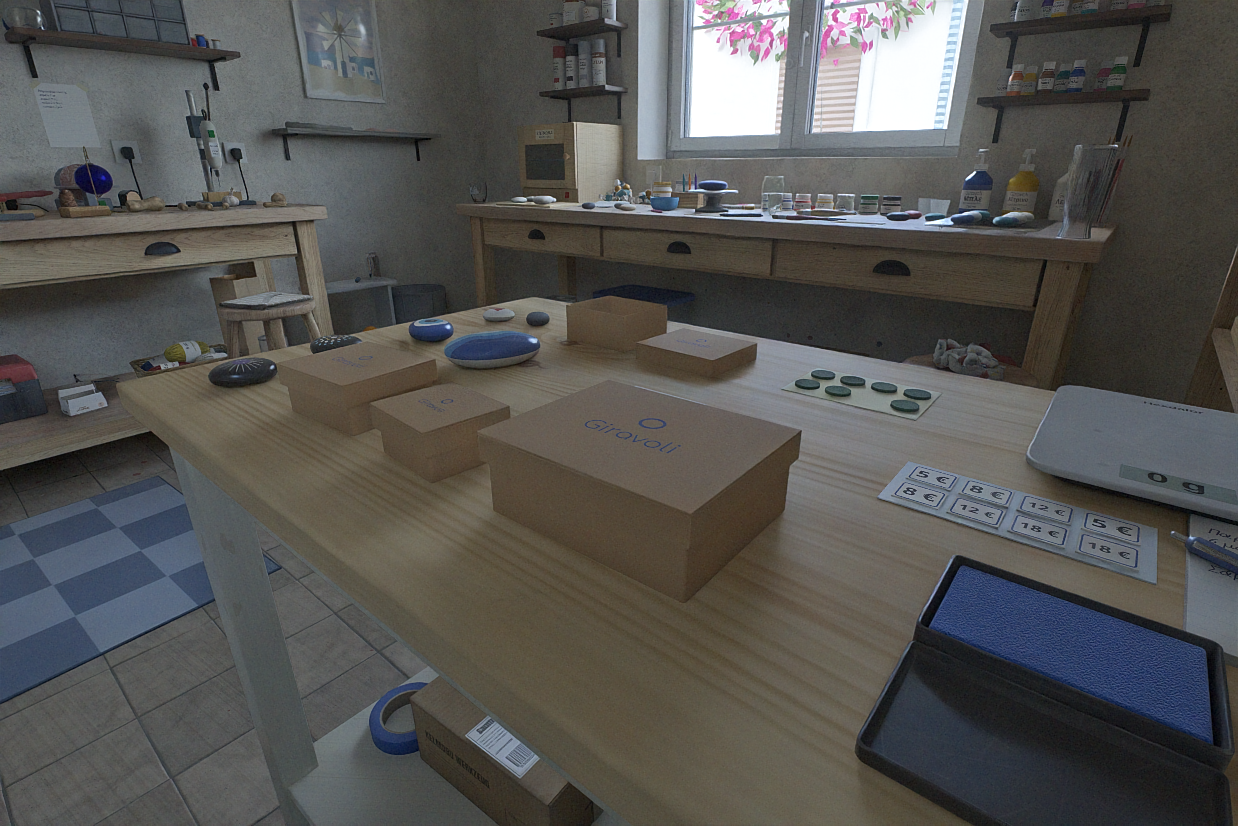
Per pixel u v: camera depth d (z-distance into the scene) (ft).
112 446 7.847
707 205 7.348
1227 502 1.222
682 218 6.717
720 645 0.941
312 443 1.635
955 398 1.952
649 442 1.191
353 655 4.469
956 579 1.018
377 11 9.633
